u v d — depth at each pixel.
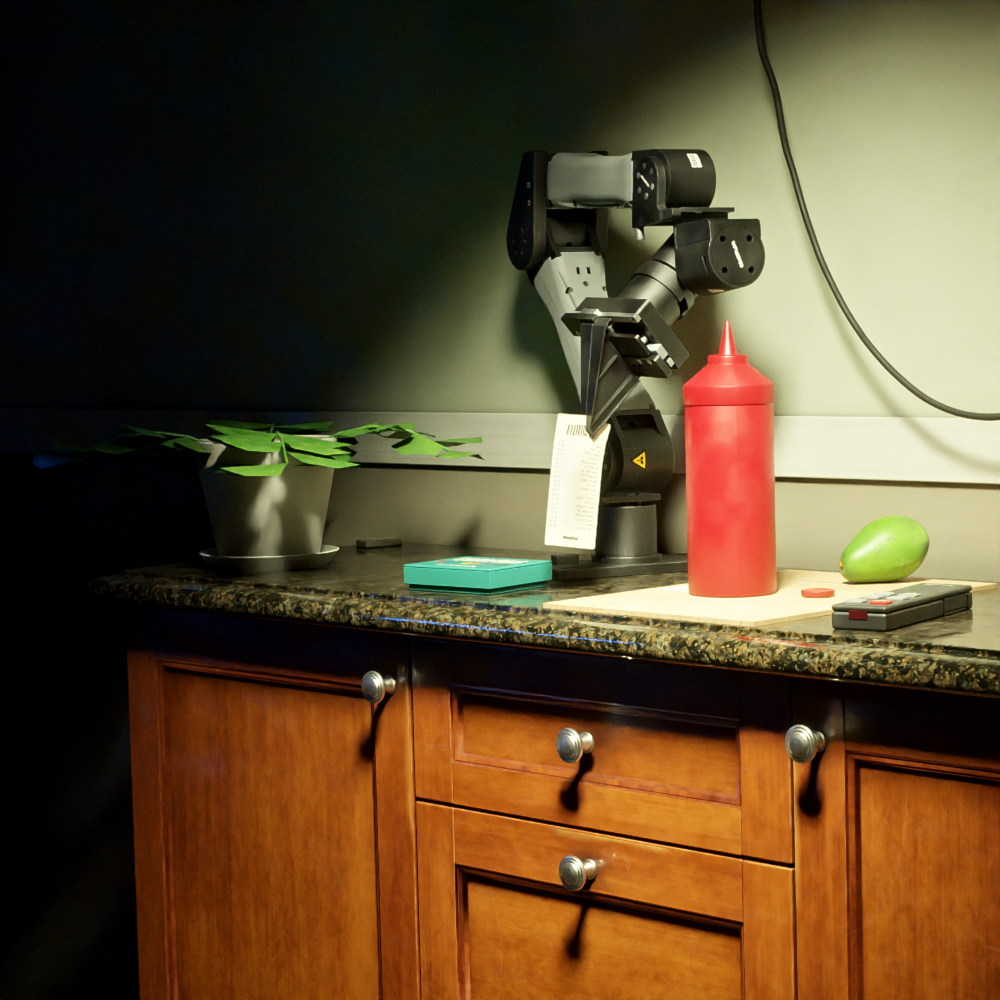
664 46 2.489
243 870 2.478
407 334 2.800
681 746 2.035
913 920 1.874
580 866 2.086
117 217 3.190
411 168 2.776
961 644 1.823
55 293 3.304
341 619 2.281
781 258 2.399
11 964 3.501
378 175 2.817
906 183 2.286
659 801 2.047
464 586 2.255
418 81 2.757
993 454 2.229
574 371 2.442
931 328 2.277
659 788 2.050
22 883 3.465
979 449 2.239
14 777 3.461
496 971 2.217
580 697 2.105
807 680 1.924
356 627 2.270
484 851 2.206
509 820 2.180
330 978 2.389
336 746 2.358
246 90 2.980
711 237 2.199
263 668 2.420
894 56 2.285
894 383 2.312
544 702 2.145
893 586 2.189
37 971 3.453
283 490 2.508
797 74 2.369
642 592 2.193
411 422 2.610
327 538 2.928
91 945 3.351
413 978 2.289
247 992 2.487
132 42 3.140
